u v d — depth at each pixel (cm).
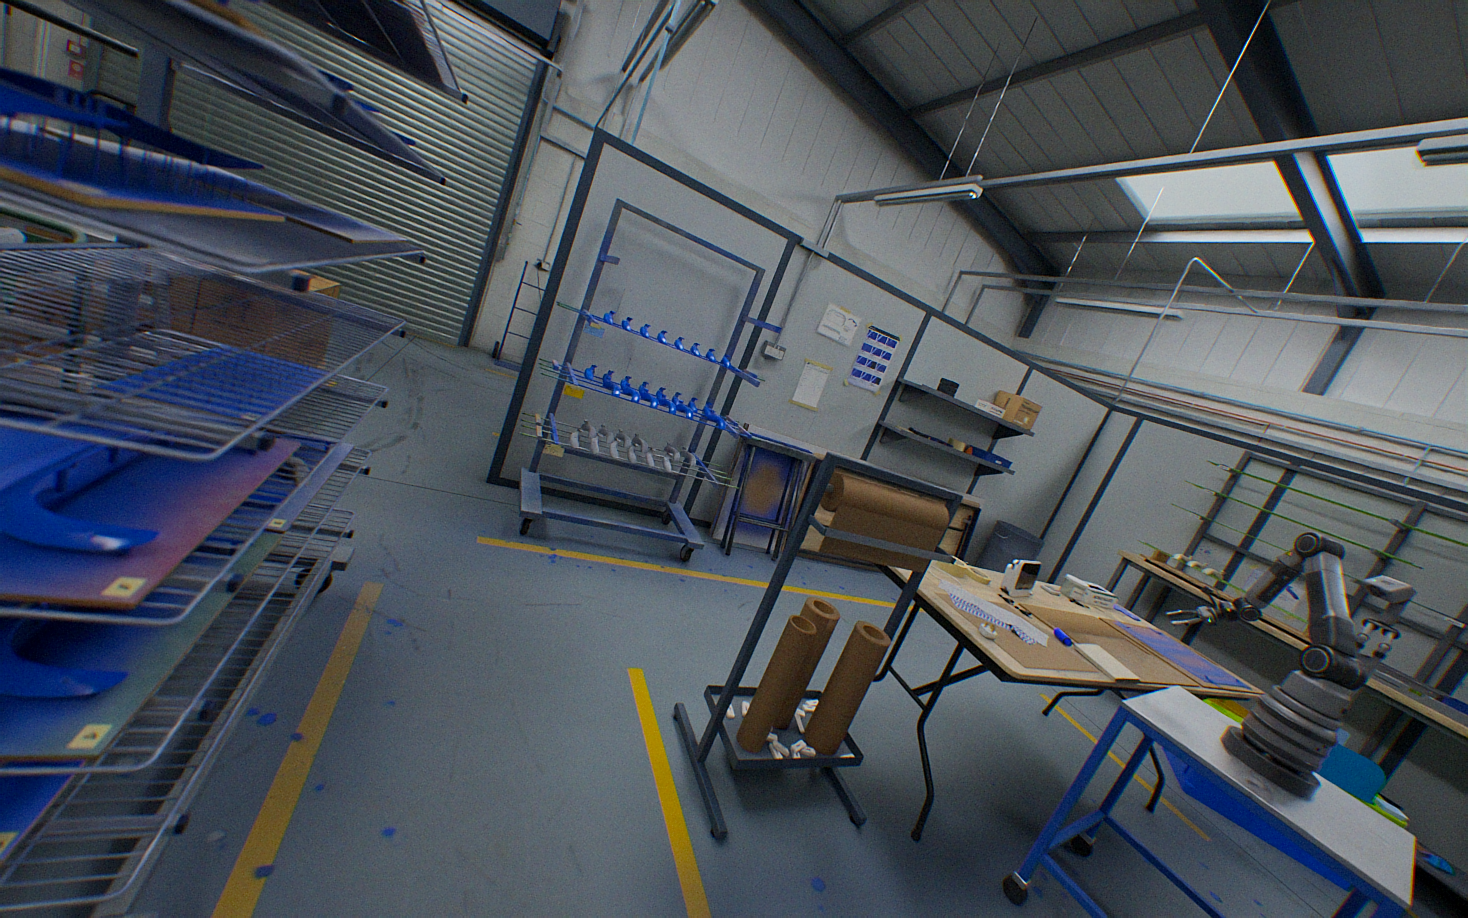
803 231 708.0
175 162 113.3
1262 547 380.0
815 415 373.1
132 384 109.3
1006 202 787.6
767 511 370.5
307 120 132.8
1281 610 331.2
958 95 618.5
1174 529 428.0
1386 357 535.1
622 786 155.1
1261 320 629.8
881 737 224.2
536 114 557.9
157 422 66.7
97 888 95.2
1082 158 616.1
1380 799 251.8
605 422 318.9
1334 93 405.4
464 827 128.2
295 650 155.6
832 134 692.2
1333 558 157.1
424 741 144.7
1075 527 494.7
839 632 299.3
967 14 515.3
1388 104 392.6
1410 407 512.9
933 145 722.5
